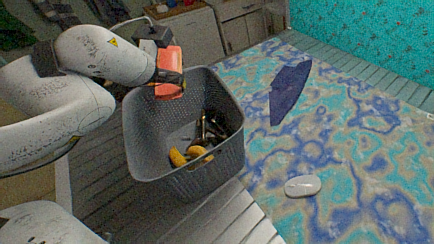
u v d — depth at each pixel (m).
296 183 0.635
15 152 0.258
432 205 0.602
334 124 0.838
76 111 0.295
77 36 0.328
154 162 0.606
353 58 1.232
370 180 0.659
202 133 0.772
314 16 1.335
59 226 0.332
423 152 0.732
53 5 1.663
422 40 0.928
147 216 0.599
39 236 0.314
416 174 0.671
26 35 1.518
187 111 0.831
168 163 0.703
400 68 1.061
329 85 1.029
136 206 0.621
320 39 1.384
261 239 0.548
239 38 2.375
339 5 1.164
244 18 2.324
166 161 0.697
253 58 1.238
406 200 0.612
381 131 0.805
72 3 1.729
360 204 0.606
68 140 0.305
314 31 1.392
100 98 0.322
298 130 0.819
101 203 0.633
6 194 1.525
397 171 0.680
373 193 0.628
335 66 1.156
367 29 1.102
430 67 0.953
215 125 0.839
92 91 0.320
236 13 2.178
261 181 0.664
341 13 1.177
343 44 1.262
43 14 1.651
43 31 1.682
